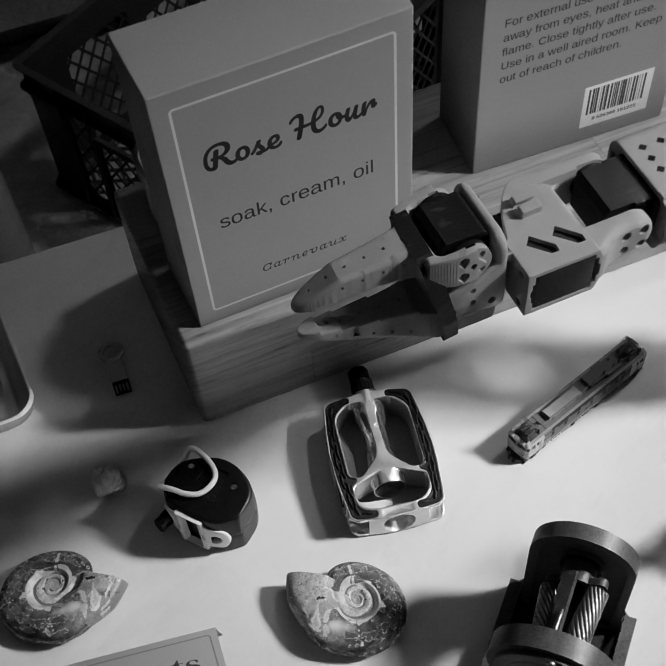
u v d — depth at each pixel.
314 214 0.729
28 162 2.014
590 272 0.576
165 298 0.781
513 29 0.734
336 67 0.645
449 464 0.810
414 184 0.825
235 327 0.766
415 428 0.799
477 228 0.553
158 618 0.759
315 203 0.722
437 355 0.858
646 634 0.740
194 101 0.621
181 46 0.626
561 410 0.803
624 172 0.592
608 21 0.757
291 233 0.733
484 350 0.859
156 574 0.775
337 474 0.782
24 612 0.748
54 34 1.799
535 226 0.573
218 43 0.626
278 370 0.818
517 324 0.870
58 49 1.819
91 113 1.742
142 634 0.754
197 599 0.765
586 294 0.881
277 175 0.689
